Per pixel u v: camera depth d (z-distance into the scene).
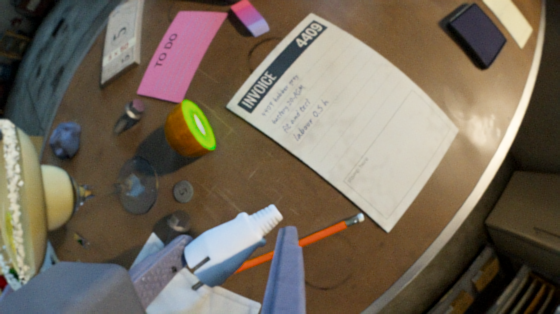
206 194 0.217
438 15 0.138
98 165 0.225
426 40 0.152
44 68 1.101
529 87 0.128
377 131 0.184
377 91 0.175
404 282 0.212
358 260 0.214
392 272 0.213
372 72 0.171
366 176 0.194
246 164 0.206
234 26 0.175
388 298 0.218
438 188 0.189
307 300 0.229
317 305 0.229
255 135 0.200
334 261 0.217
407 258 0.208
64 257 0.274
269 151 0.202
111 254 0.251
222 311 0.243
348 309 0.227
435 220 0.196
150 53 0.188
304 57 0.175
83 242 0.252
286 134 0.194
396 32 0.157
